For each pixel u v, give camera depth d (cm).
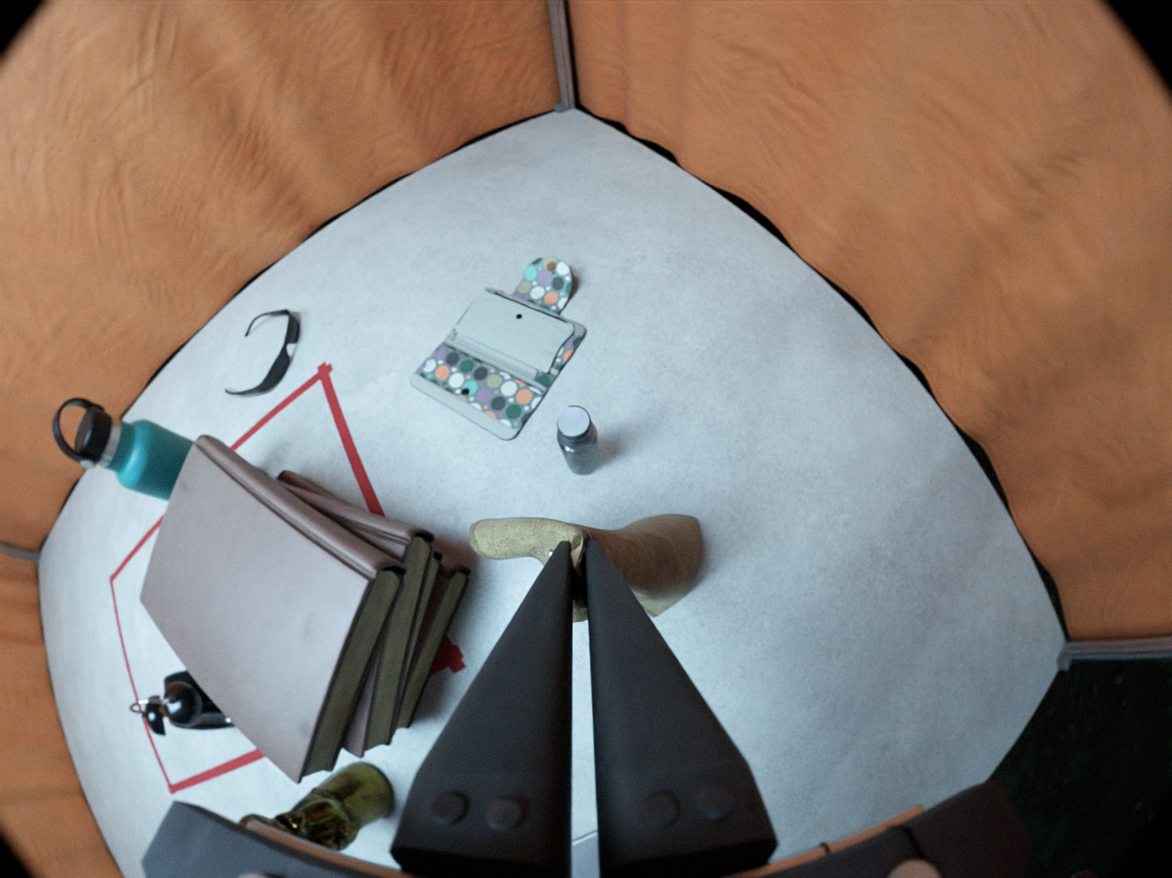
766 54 29.5
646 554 17.1
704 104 41.4
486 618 35.4
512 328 44.5
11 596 30.5
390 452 42.0
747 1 24.6
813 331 42.3
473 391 42.9
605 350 43.6
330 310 50.8
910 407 37.9
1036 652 25.0
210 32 20.3
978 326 28.4
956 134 18.6
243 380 48.8
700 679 31.7
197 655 20.4
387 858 26.3
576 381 42.6
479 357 44.3
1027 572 28.9
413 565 27.6
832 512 35.3
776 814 25.7
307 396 46.0
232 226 47.0
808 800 25.7
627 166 55.2
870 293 40.5
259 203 47.0
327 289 52.5
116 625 37.0
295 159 46.3
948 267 27.5
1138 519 13.4
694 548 29.3
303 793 29.1
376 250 54.0
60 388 36.4
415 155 58.4
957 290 28.2
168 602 22.0
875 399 38.7
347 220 58.5
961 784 21.9
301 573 22.1
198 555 23.1
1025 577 28.7
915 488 34.9
